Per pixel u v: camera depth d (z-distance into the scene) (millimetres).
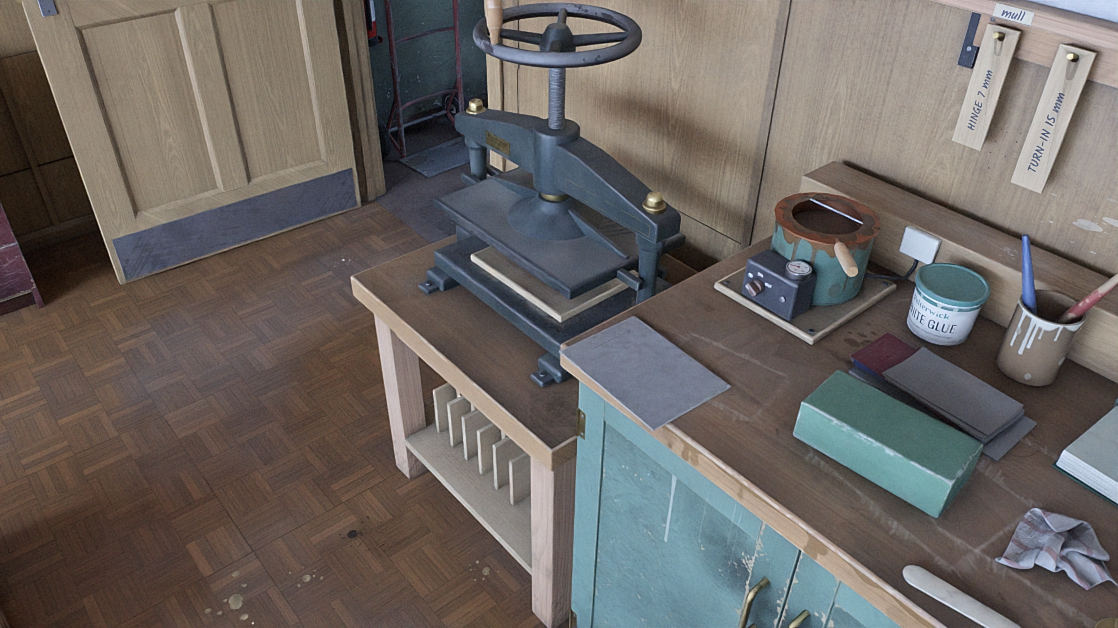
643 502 1338
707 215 1936
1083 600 931
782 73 1629
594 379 1223
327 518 2156
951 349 1290
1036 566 968
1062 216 1321
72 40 2500
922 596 936
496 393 1619
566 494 1660
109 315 2838
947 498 1002
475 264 1850
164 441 2368
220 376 2594
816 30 1535
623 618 1549
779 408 1181
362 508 2184
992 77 1275
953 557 979
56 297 2919
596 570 1559
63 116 2587
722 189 1869
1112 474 1042
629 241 1674
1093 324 1222
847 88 1532
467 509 2185
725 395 1202
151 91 2722
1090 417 1170
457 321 1800
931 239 1364
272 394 2530
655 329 1324
